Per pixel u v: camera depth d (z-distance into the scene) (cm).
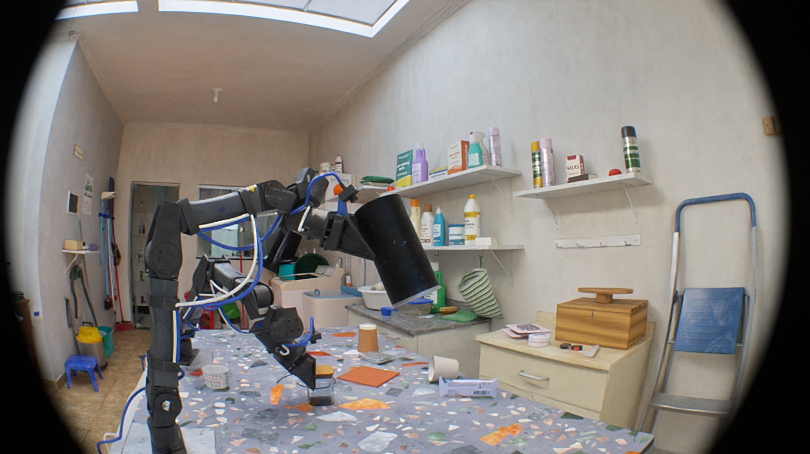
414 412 81.1
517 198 180.1
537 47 164.8
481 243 173.6
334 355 131.2
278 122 479.6
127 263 394.2
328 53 300.0
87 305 263.9
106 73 254.0
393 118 302.9
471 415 77.5
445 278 231.2
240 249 64.0
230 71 313.9
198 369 96.3
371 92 346.4
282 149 521.6
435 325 178.5
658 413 94.9
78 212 250.7
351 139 385.6
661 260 107.9
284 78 344.7
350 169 383.3
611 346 101.4
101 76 254.1
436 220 210.4
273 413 75.4
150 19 196.0
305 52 294.9
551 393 106.3
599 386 89.8
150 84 306.1
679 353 93.9
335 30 262.0
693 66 89.8
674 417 87.4
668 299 96.9
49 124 164.2
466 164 197.3
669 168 105.6
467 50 216.7
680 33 91.7
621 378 93.0
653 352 104.9
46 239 173.7
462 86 221.7
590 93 138.5
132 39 214.0
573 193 144.0
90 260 287.1
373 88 342.8
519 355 122.4
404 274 66.2
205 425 61.9
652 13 101.7
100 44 201.4
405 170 252.0
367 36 273.9
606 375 88.4
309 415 76.8
